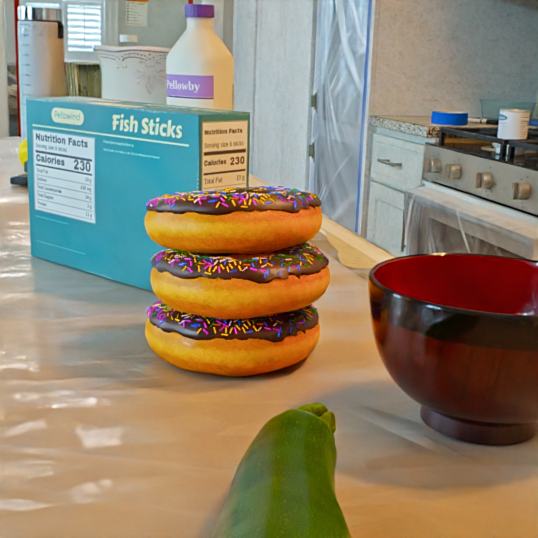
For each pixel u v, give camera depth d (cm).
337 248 80.6
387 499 34.7
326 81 303.0
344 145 297.8
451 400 37.8
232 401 43.9
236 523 24.3
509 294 46.2
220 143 59.4
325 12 314.7
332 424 36.0
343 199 301.7
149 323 49.2
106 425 40.5
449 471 37.2
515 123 215.9
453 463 38.0
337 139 299.5
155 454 37.8
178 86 107.8
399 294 37.8
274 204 45.7
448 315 36.0
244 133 61.2
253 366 46.3
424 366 37.6
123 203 63.9
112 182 64.3
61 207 69.1
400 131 263.8
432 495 35.1
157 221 46.9
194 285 45.0
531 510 34.2
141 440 39.1
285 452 29.8
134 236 63.8
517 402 36.9
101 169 64.9
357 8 286.3
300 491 26.2
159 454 37.8
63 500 33.6
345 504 34.1
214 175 59.5
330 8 301.1
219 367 46.1
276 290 44.9
